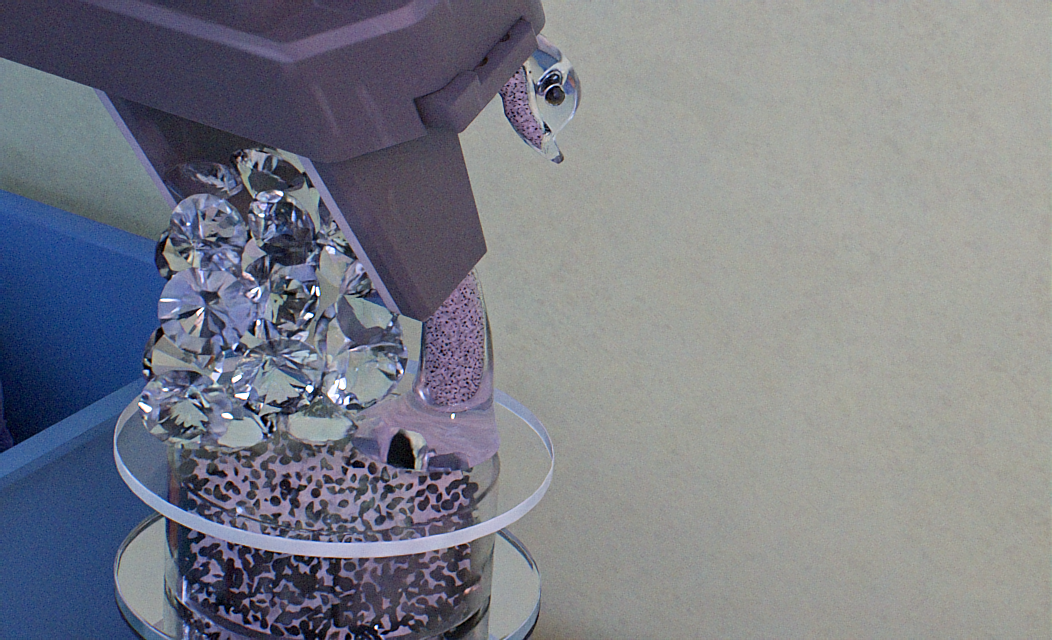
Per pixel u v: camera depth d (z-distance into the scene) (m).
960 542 0.986
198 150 0.558
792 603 1.037
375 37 0.476
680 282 1.016
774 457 1.018
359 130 0.487
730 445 1.028
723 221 0.996
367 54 0.478
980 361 0.956
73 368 1.134
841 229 0.970
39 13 0.508
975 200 0.937
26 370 1.151
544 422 1.074
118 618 1.017
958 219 0.943
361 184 0.522
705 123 0.986
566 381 1.061
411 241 0.537
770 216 0.984
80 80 0.517
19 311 1.141
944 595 0.997
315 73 0.478
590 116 1.013
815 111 0.960
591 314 1.043
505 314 1.066
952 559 0.990
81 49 0.509
